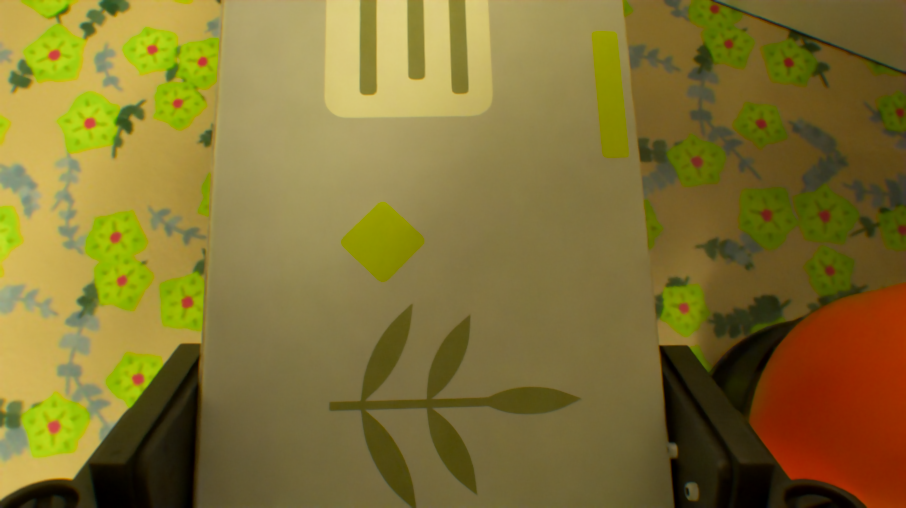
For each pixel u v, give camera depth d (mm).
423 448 115
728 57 231
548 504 114
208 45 226
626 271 124
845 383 130
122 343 202
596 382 119
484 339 120
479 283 123
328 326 120
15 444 194
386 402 117
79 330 202
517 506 114
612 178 128
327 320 120
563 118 131
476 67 133
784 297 212
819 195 220
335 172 127
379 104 130
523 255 124
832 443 129
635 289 123
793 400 145
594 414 118
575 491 114
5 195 211
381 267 123
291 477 114
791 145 224
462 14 135
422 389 118
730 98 227
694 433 108
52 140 216
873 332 131
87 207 211
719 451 101
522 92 132
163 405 108
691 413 111
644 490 115
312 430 116
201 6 229
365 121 129
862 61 233
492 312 121
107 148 216
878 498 117
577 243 125
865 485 120
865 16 216
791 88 229
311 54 132
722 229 216
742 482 97
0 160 214
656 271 212
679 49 231
